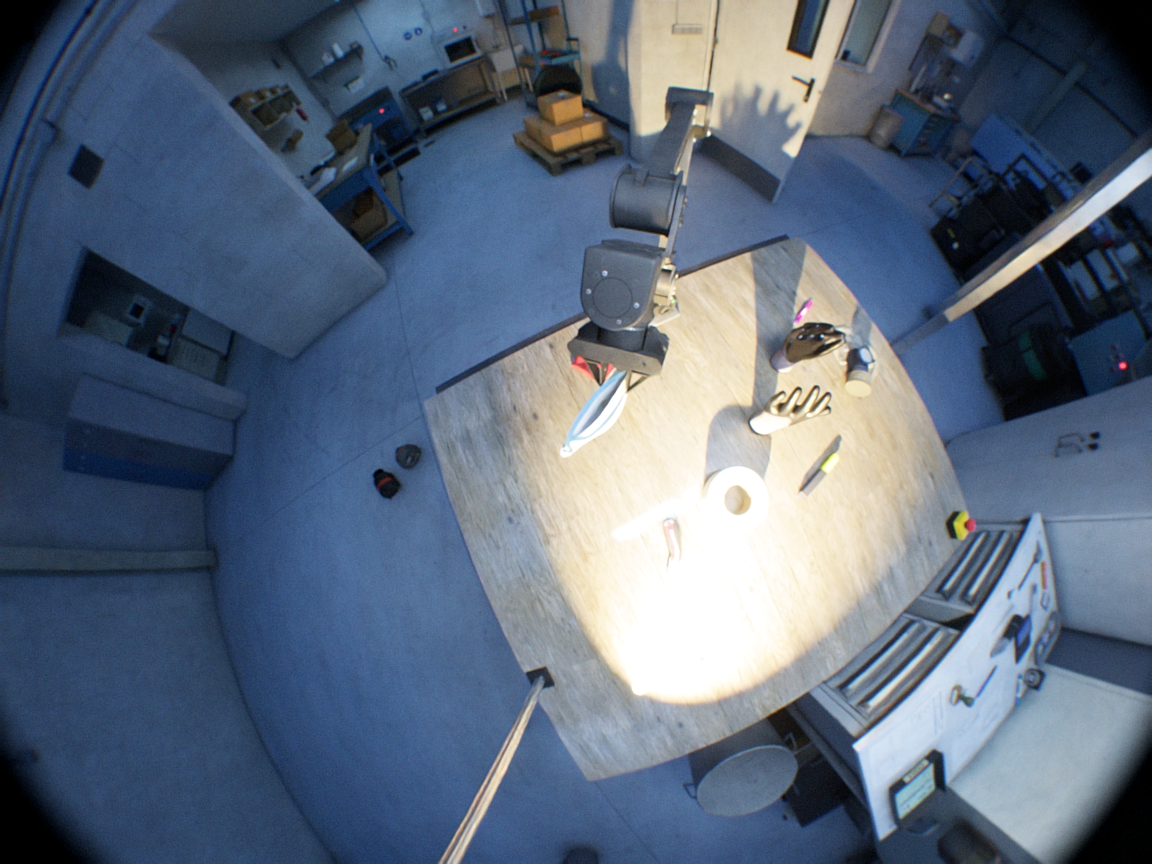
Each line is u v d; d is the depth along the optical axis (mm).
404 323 1970
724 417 698
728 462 667
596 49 1699
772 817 620
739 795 488
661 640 574
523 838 798
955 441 987
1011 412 881
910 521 510
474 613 1344
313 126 1881
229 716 984
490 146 2664
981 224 983
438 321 1908
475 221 2187
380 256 2320
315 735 1133
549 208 2080
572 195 2093
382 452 1696
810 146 2022
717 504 598
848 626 479
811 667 470
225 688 1152
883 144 1876
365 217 1985
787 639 512
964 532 404
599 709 539
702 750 615
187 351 1979
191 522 1759
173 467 1489
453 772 1026
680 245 1778
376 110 2451
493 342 1774
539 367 817
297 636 1415
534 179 2255
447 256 2105
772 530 602
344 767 1032
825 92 1477
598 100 2337
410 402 1759
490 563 689
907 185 1709
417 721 1165
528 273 1894
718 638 551
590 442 736
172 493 1623
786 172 1468
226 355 2706
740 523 576
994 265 640
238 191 841
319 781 961
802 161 1943
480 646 1286
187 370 1954
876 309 1422
